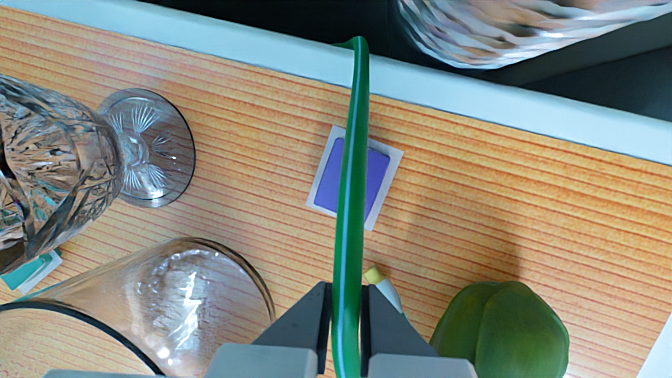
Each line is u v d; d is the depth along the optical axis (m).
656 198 0.189
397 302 0.212
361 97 0.135
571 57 0.550
